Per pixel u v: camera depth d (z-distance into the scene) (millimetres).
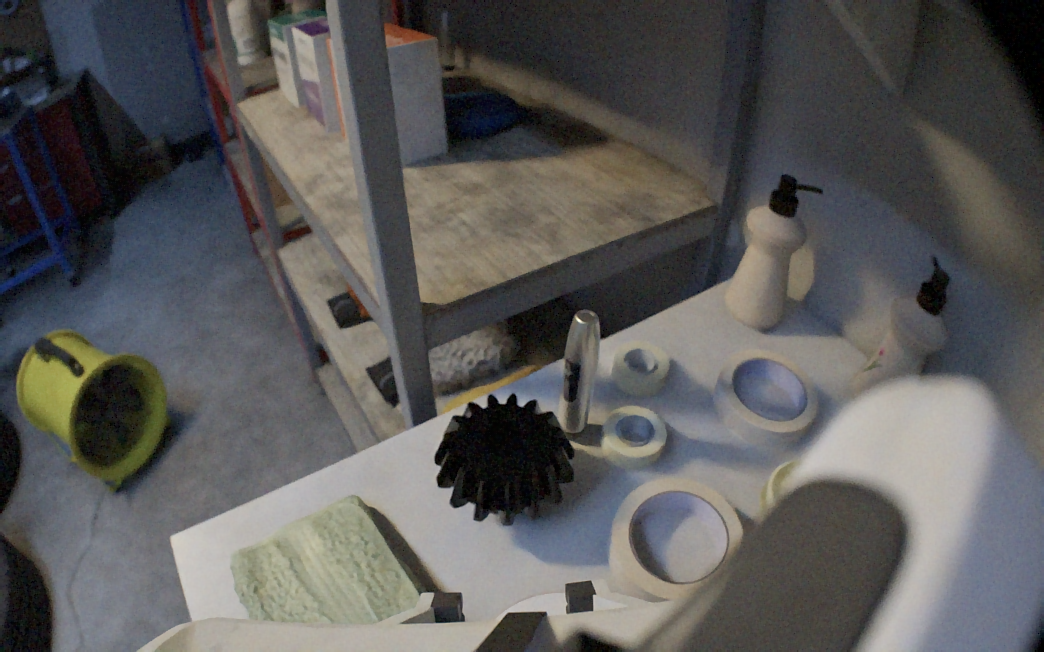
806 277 577
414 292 480
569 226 596
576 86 803
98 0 2374
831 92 433
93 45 2557
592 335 400
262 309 2071
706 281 709
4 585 1052
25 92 2463
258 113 973
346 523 415
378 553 394
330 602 369
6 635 970
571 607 177
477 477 394
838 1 246
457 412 518
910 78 340
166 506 1478
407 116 683
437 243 586
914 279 435
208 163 3196
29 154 2302
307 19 864
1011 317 333
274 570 391
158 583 1304
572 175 680
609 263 591
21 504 1477
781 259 506
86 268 2478
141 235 2630
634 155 721
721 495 435
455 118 769
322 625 149
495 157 727
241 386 1796
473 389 981
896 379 421
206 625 144
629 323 962
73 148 2451
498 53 942
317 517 423
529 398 524
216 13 897
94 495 1506
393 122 369
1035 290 297
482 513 394
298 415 1694
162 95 3060
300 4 1283
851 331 541
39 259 2656
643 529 422
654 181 665
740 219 639
